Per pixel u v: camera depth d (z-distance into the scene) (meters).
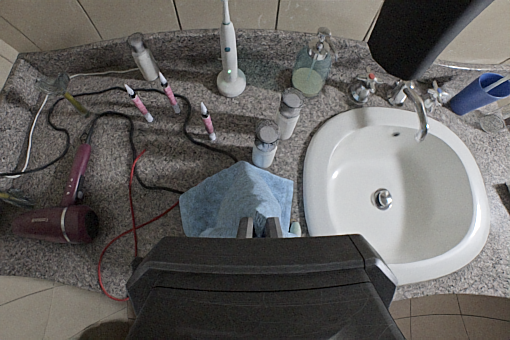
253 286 0.081
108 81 0.557
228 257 0.095
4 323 0.493
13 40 0.464
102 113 0.525
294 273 0.087
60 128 0.518
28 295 0.540
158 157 0.501
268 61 0.565
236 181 0.379
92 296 0.838
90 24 0.438
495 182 0.482
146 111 0.485
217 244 0.105
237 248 0.102
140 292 0.093
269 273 0.087
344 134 0.504
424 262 0.425
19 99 0.493
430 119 0.518
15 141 0.490
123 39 0.491
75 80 0.564
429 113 0.534
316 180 0.476
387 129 0.530
